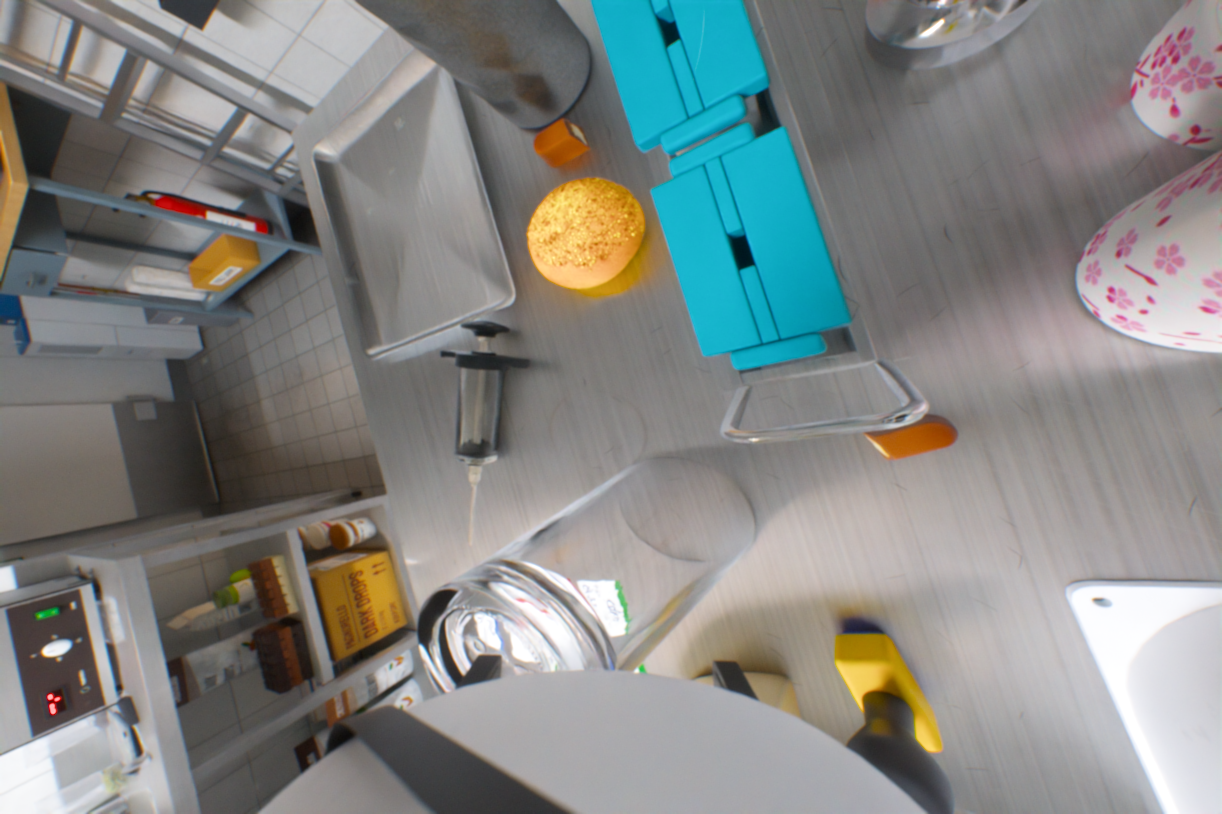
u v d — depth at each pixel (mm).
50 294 1829
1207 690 123
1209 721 119
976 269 164
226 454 2898
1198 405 139
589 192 210
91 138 1474
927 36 153
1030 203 154
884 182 176
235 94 1268
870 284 178
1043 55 149
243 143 1610
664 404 236
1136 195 141
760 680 212
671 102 114
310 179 396
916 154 169
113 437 2676
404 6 174
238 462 2806
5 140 1167
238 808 1485
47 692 983
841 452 194
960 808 185
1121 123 141
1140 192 141
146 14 1124
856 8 174
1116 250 127
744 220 108
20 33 1118
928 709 173
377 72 332
